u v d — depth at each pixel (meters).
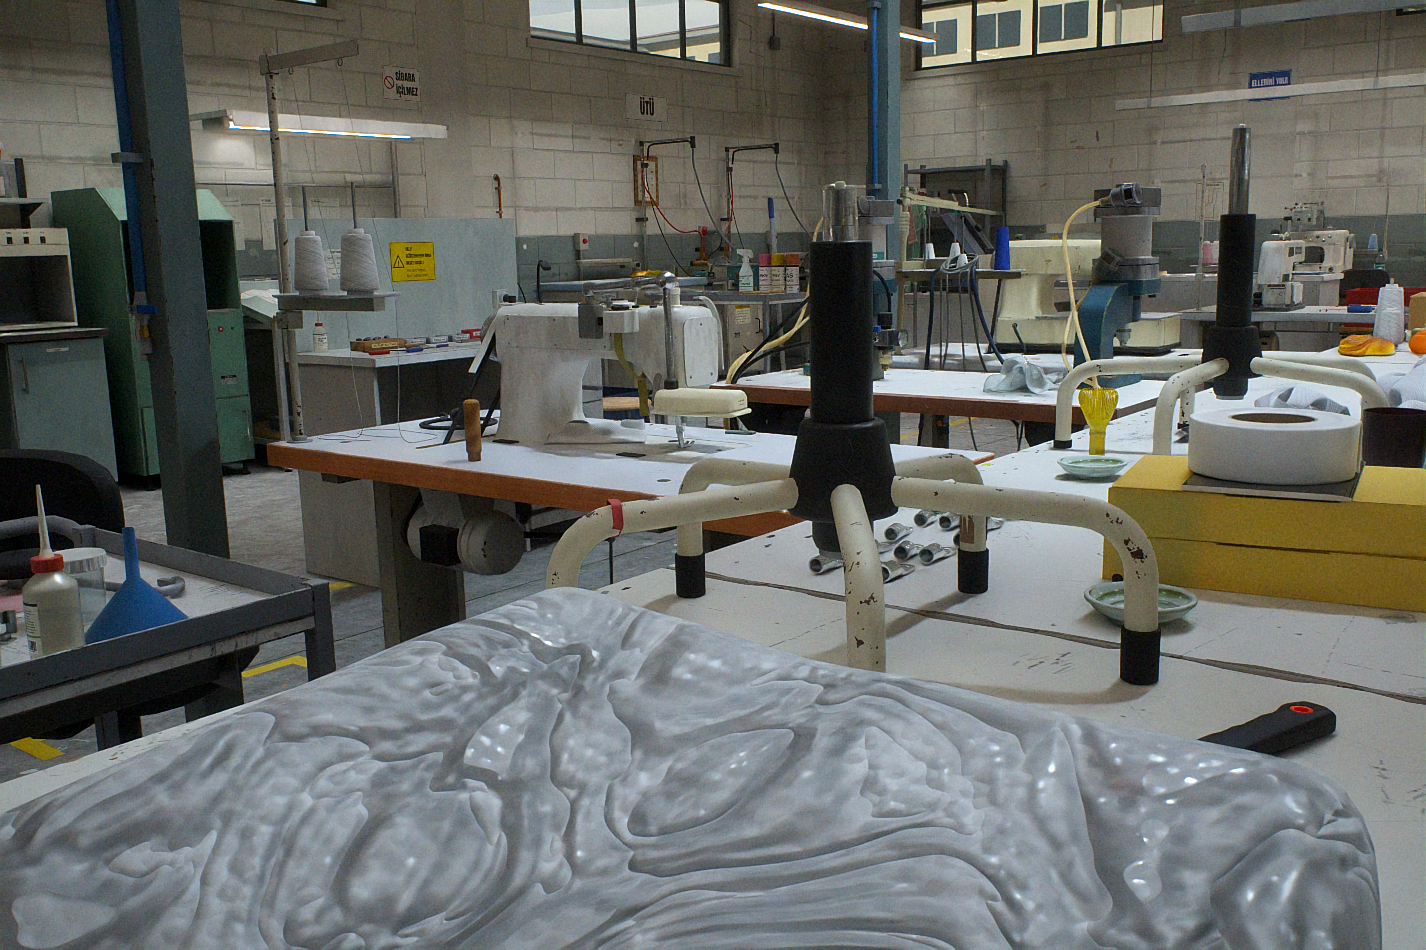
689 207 10.350
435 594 2.580
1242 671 0.999
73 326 6.403
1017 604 1.199
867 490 1.003
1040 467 1.905
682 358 2.100
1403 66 8.833
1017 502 0.986
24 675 1.095
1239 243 1.898
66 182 6.466
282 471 6.700
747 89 10.816
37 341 6.373
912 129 11.225
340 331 4.579
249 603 1.262
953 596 1.232
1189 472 1.317
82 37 6.462
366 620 3.942
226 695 2.390
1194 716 0.910
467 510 2.138
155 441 6.191
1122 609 1.098
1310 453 1.203
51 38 6.345
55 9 6.347
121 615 1.218
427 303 4.875
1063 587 1.253
